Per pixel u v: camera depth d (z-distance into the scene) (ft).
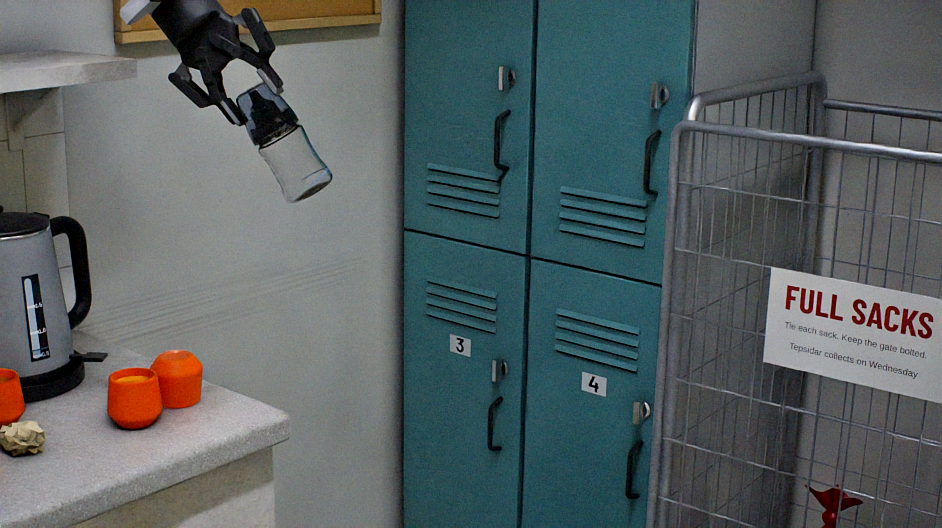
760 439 7.540
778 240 7.209
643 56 6.170
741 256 6.841
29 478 4.235
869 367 5.196
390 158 7.459
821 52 7.158
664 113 6.153
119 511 4.370
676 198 5.687
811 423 7.662
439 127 7.166
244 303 6.731
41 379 4.961
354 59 7.065
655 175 6.258
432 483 7.773
